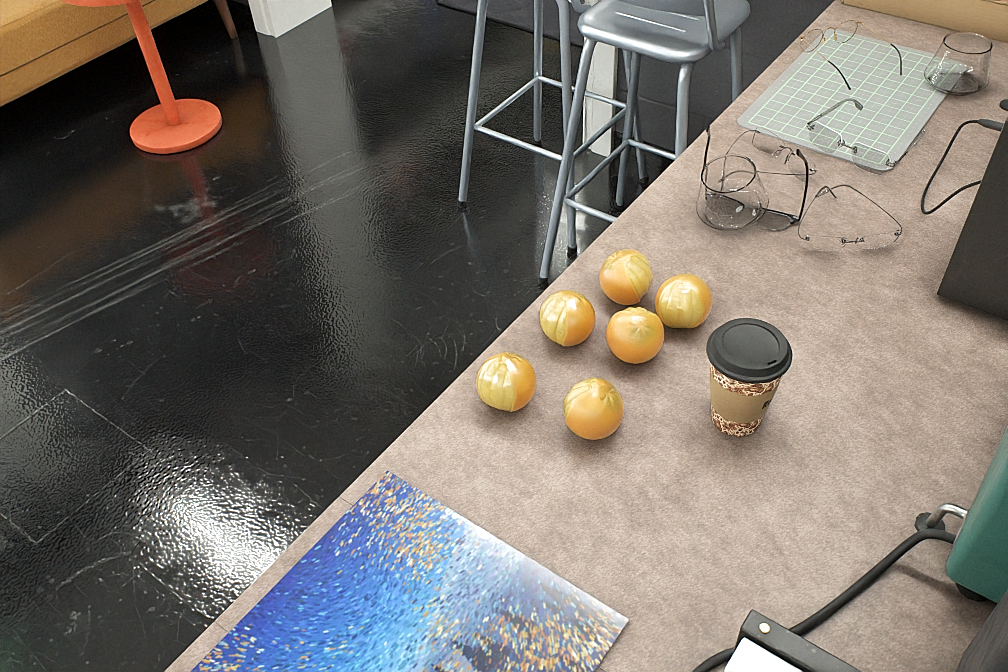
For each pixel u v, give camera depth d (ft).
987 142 4.328
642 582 2.809
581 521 2.974
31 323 8.172
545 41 11.321
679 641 2.669
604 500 3.027
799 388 3.322
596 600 2.764
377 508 3.041
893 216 3.980
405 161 9.648
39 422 7.333
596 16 6.504
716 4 6.537
